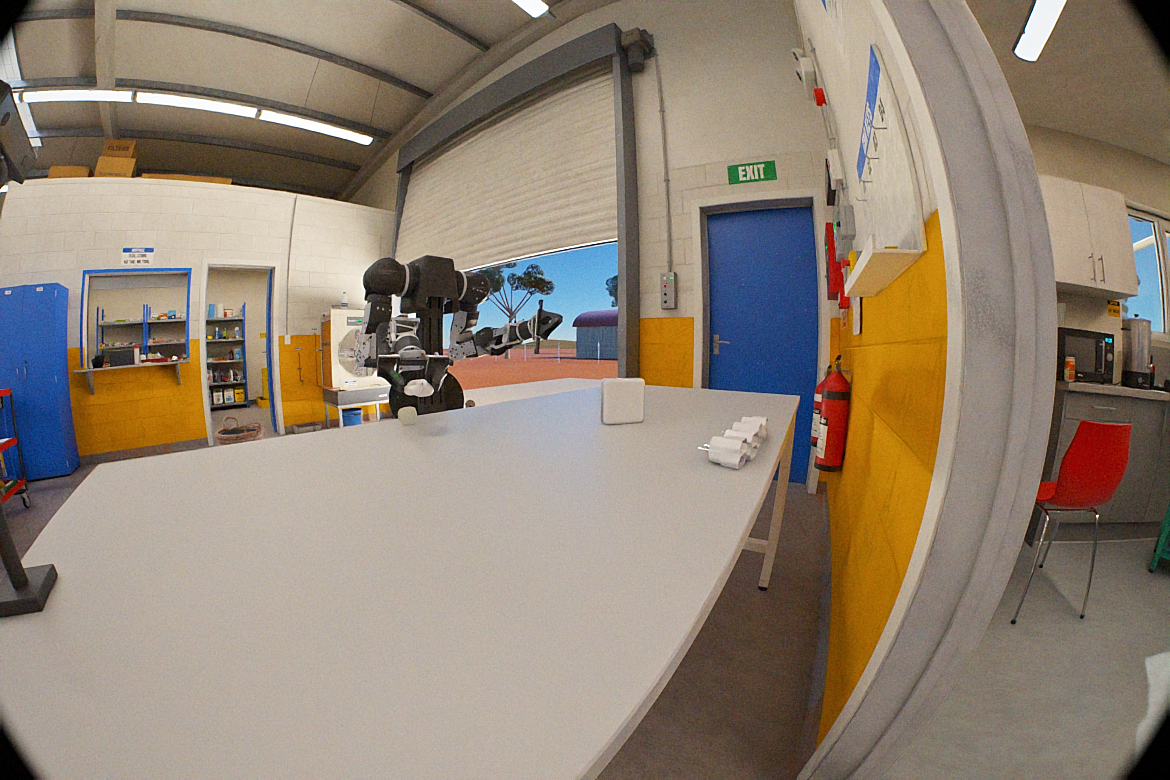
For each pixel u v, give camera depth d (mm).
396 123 4693
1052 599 539
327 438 588
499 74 3513
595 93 2754
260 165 4456
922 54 244
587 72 2813
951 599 302
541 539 295
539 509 355
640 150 2667
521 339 1094
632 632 182
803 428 2337
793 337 2332
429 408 1023
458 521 321
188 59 1659
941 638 302
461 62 3674
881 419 779
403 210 4598
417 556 254
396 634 166
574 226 2865
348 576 213
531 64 2873
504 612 199
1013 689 350
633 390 760
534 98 3211
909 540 428
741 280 2505
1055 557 728
